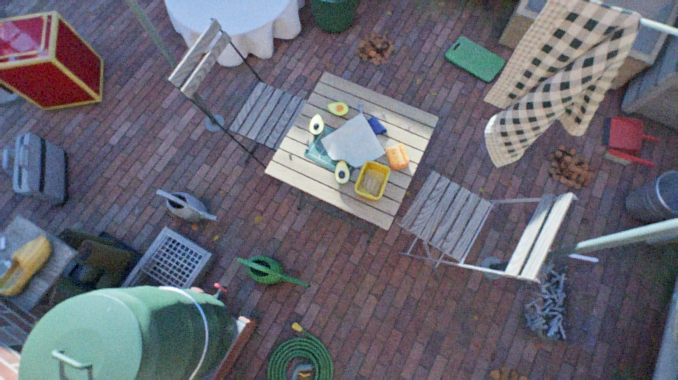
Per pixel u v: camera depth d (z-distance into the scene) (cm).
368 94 155.3
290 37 252.6
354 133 148.5
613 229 204.0
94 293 91.3
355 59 247.2
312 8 247.3
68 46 213.0
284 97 180.5
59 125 233.3
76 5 268.3
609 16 54.8
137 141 228.4
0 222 211.6
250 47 242.8
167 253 193.3
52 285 149.6
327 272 199.0
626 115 228.8
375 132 148.2
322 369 180.8
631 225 204.8
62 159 218.2
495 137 83.4
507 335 186.1
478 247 201.9
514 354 183.0
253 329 187.1
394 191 140.1
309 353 182.6
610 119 227.2
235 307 193.1
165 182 218.9
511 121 77.8
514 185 214.0
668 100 211.0
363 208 138.0
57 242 149.7
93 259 170.2
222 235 206.7
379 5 263.3
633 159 211.3
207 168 221.2
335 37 254.0
